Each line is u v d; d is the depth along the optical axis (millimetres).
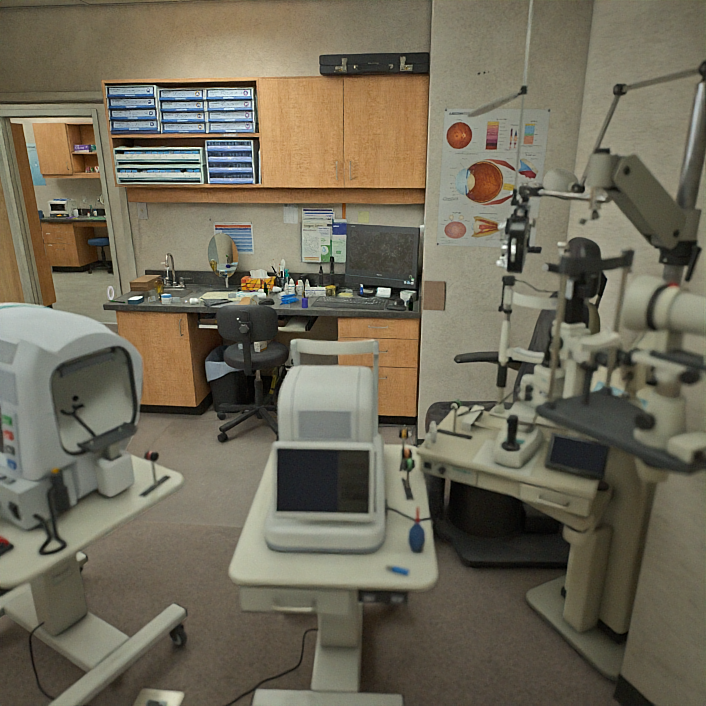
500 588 2391
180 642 2093
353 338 3584
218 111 3542
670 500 1618
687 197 1720
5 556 1530
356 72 3290
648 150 2486
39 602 1952
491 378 3255
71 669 2024
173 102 3548
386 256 3756
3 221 4171
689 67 2277
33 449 1593
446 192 2956
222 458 3411
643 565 1735
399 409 3705
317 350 1895
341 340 3598
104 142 5479
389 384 3657
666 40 2344
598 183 1581
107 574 2480
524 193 1953
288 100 3441
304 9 3568
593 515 1741
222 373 3864
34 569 1481
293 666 2032
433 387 3312
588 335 1687
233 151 3596
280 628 2195
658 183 1642
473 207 2965
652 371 1648
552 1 2635
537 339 2580
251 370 3440
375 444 1969
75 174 8464
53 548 1560
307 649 2102
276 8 3584
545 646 2110
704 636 1585
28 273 5992
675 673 1689
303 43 3631
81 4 3685
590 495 1624
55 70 3854
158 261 4206
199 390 3912
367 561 1520
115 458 1752
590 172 1589
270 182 3608
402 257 3709
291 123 3481
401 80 3336
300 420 1550
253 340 3391
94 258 9079
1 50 3851
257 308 3330
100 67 3815
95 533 1621
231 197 3839
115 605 2310
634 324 1236
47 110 5429
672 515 1620
